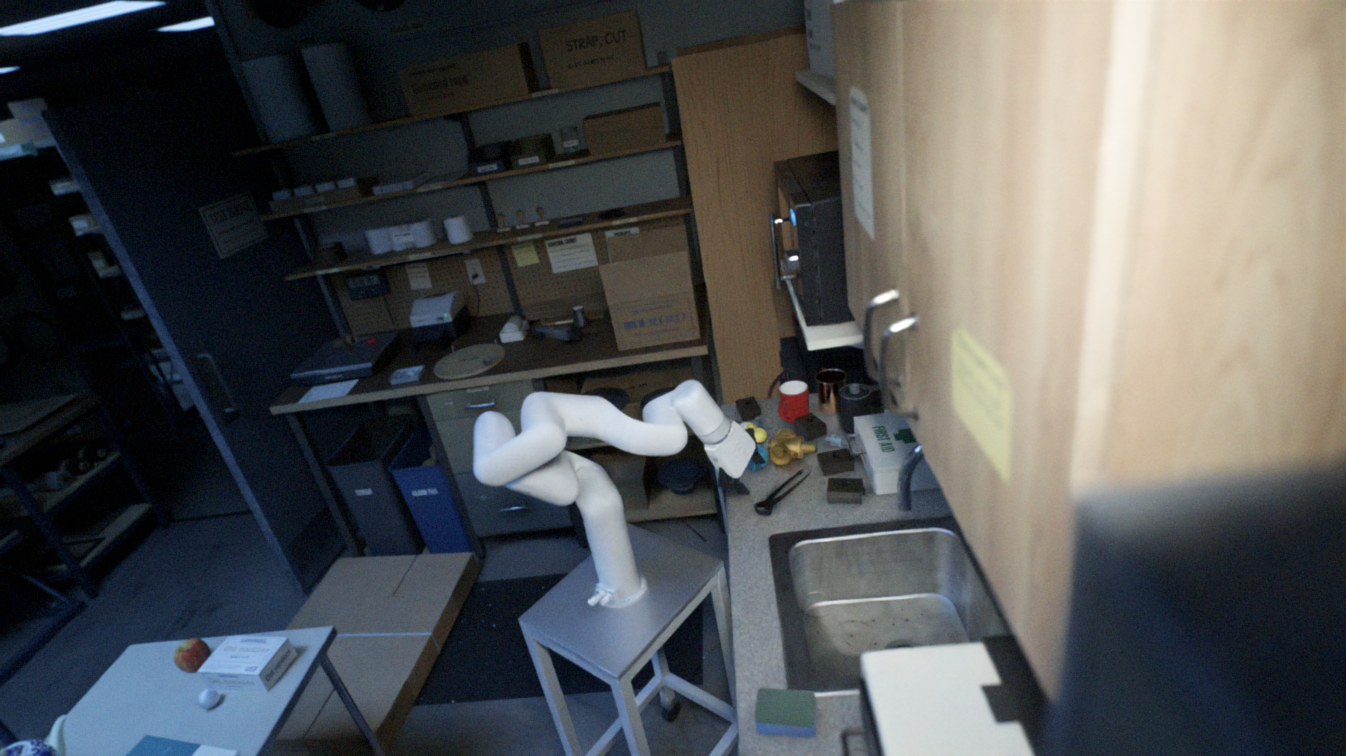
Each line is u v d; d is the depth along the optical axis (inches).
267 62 105.48
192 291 106.64
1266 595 7.33
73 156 91.18
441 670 103.35
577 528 120.07
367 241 127.84
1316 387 17.07
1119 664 8.59
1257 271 15.91
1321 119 14.44
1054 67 16.76
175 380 210.93
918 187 29.78
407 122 106.91
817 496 66.04
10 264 183.24
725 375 103.91
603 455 125.29
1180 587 7.61
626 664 59.62
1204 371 17.06
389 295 130.57
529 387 107.89
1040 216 18.58
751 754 44.52
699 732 86.88
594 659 60.73
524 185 121.48
